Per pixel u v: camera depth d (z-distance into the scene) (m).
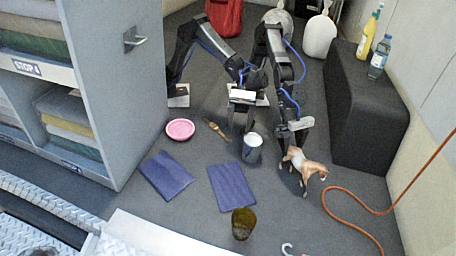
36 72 0.537
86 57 0.499
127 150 0.769
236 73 0.897
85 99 0.538
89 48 0.501
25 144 0.811
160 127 0.989
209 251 0.647
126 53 0.647
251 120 0.880
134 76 0.717
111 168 0.695
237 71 0.890
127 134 0.751
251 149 0.877
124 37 0.613
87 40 0.488
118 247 0.626
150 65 0.796
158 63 0.848
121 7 0.570
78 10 0.440
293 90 0.721
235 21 1.867
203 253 0.640
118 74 0.635
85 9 0.457
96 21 0.499
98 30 0.514
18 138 0.839
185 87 1.262
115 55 0.602
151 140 0.932
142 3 0.655
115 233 0.649
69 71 0.498
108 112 0.629
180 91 1.229
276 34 0.875
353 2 2.248
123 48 0.627
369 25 1.084
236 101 0.889
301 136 0.818
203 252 0.643
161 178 0.819
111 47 0.577
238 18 1.867
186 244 0.655
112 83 0.618
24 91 0.704
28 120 0.740
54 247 0.727
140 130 0.830
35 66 0.525
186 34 0.924
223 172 0.868
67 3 0.410
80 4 0.441
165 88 0.954
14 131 0.866
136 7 0.633
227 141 1.008
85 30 0.474
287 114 0.796
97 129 0.596
